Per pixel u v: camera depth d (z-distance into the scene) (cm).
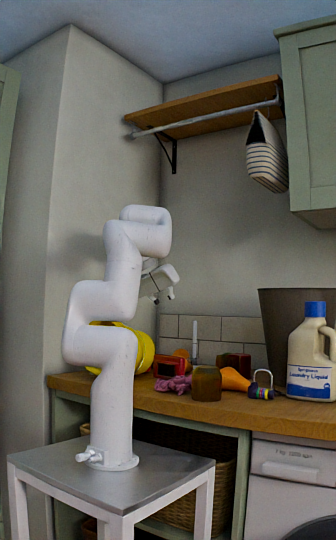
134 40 157.3
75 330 91.3
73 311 93.2
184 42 158.0
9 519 137.3
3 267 149.3
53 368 134.5
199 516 88.5
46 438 129.4
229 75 173.8
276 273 153.5
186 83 187.0
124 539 64.7
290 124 123.2
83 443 100.1
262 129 122.5
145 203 179.7
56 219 138.9
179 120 165.1
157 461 90.0
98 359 87.9
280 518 85.9
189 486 82.5
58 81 143.4
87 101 152.3
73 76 146.2
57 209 139.4
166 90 193.5
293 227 151.3
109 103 162.6
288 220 152.8
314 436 80.2
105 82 160.8
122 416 86.5
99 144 157.3
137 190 175.6
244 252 162.0
